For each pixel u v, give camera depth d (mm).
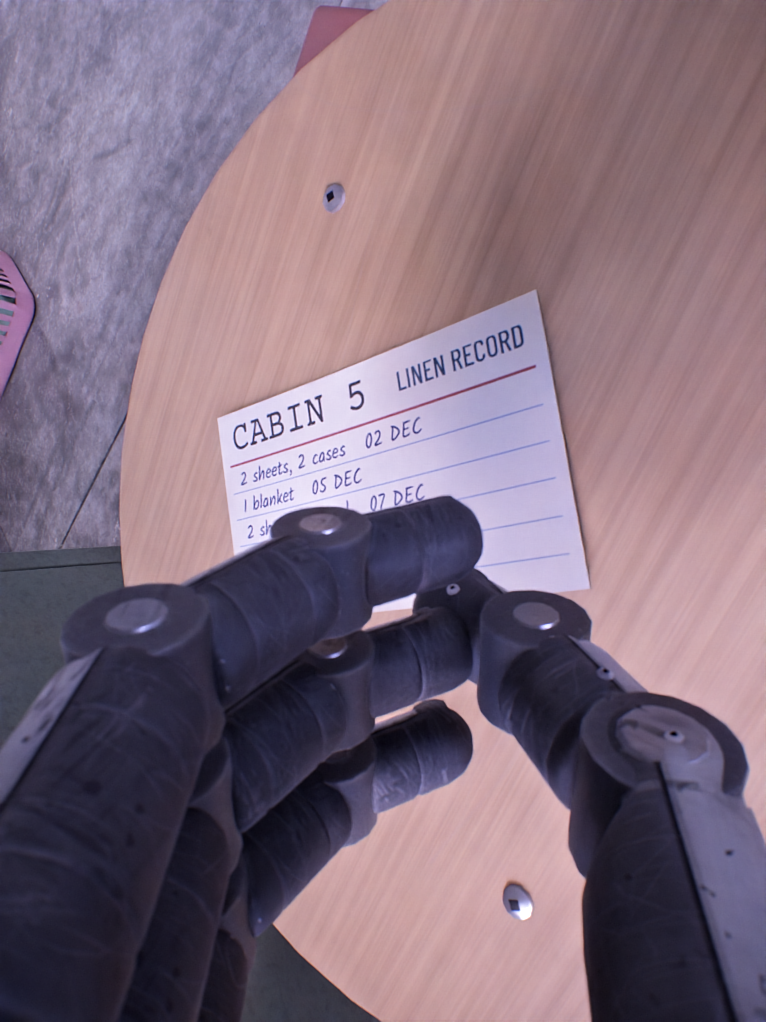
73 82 1557
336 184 214
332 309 217
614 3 161
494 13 181
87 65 1519
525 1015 177
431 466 193
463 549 113
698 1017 59
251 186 240
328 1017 365
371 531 108
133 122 1406
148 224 1373
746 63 144
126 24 1422
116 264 1446
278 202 232
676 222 153
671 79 153
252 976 359
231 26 1215
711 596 149
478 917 185
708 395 149
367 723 118
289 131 228
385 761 126
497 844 182
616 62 161
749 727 145
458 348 187
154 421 277
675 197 153
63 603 469
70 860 53
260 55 1168
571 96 168
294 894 109
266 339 236
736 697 146
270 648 90
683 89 152
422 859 197
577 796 95
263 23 1163
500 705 115
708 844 74
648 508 157
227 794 91
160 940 70
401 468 200
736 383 146
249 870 104
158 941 70
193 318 261
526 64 175
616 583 162
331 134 217
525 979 177
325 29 244
